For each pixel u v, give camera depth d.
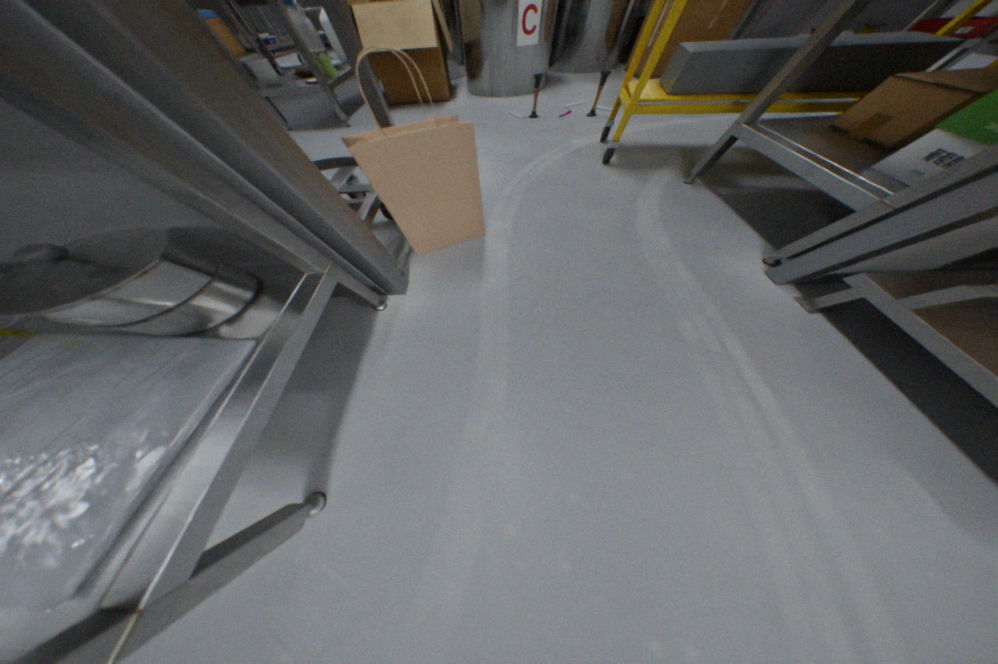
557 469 0.346
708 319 0.479
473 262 0.614
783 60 0.604
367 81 0.483
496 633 0.262
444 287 0.568
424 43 1.167
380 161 0.392
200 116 0.187
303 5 3.066
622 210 0.714
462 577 0.288
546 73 1.473
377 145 0.370
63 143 0.207
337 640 0.265
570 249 0.624
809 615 0.258
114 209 0.284
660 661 0.246
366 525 0.321
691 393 0.398
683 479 0.332
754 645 0.249
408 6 1.105
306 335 0.313
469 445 0.370
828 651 0.244
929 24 0.988
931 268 0.449
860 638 0.248
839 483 0.321
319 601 0.283
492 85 1.436
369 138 0.396
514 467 0.351
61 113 0.145
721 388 0.400
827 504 0.309
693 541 0.296
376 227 0.729
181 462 0.215
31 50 0.132
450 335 0.489
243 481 0.358
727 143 0.647
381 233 0.710
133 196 0.265
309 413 0.412
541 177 0.859
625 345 0.456
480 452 0.364
